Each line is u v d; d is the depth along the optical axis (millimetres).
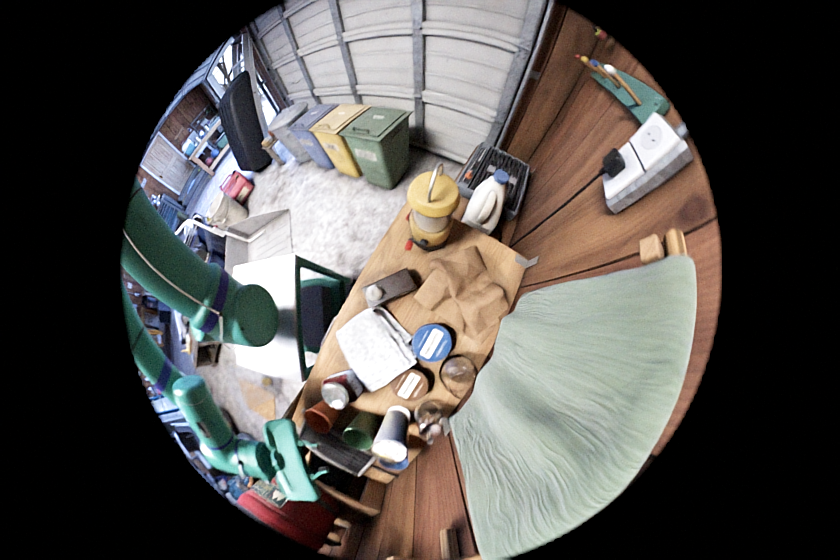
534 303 199
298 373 446
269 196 1339
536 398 106
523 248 542
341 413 371
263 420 860
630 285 64
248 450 97
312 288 825
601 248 186
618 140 137
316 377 393
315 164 1396
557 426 65
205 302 160
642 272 55
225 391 873
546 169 572
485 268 445
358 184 1320
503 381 159
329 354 409
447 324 428
